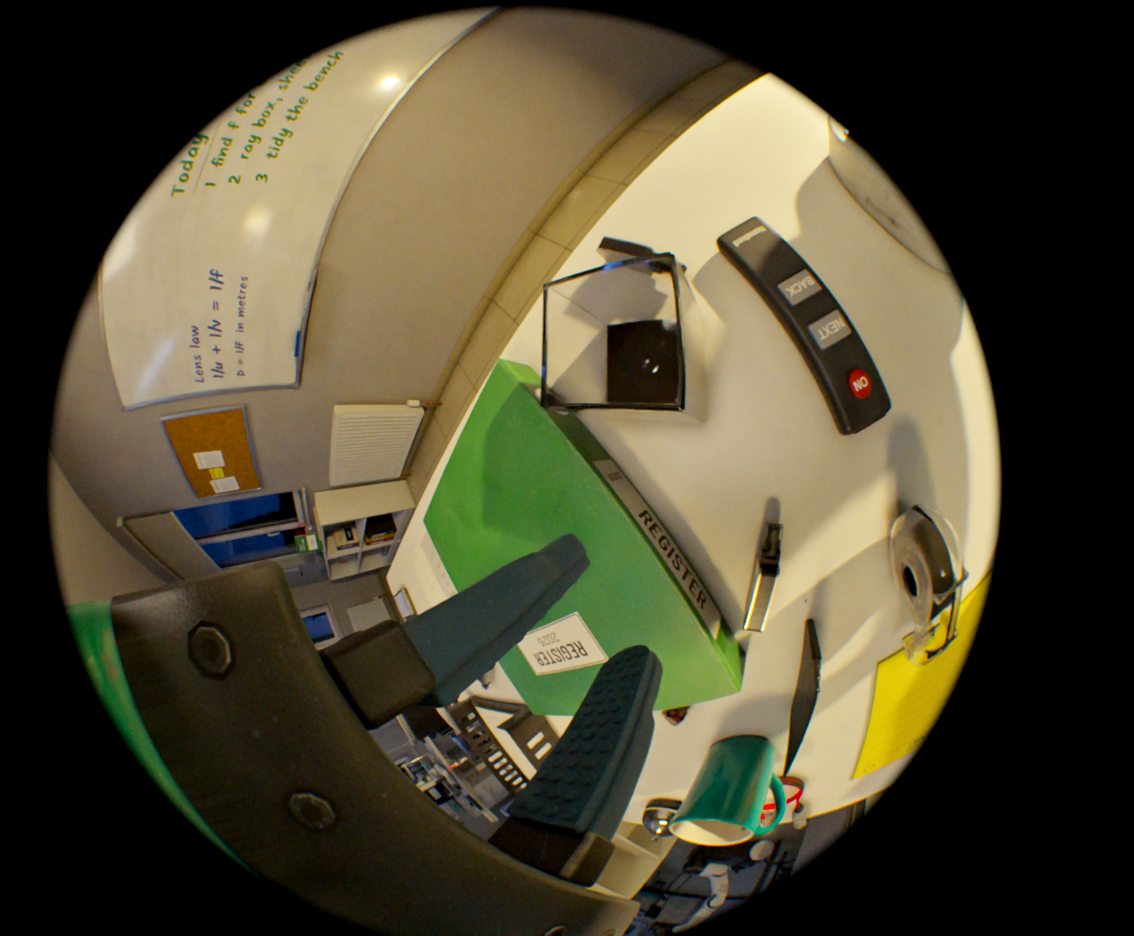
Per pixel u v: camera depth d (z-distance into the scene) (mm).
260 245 409
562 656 214
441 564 425
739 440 135
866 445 70
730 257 100
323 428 1403
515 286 1188
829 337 67
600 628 182
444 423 1780
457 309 1272
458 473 287
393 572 657
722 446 144
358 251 724
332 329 961
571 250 930
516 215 900
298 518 2012
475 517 276
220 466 988
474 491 270
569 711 219
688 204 109
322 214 482
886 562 56
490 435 239
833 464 90
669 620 142
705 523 157
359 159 356
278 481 1453
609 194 720
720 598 150
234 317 549
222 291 421
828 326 66
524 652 254
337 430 1381
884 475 60
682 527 169
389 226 700
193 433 711
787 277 76
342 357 1122
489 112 351
